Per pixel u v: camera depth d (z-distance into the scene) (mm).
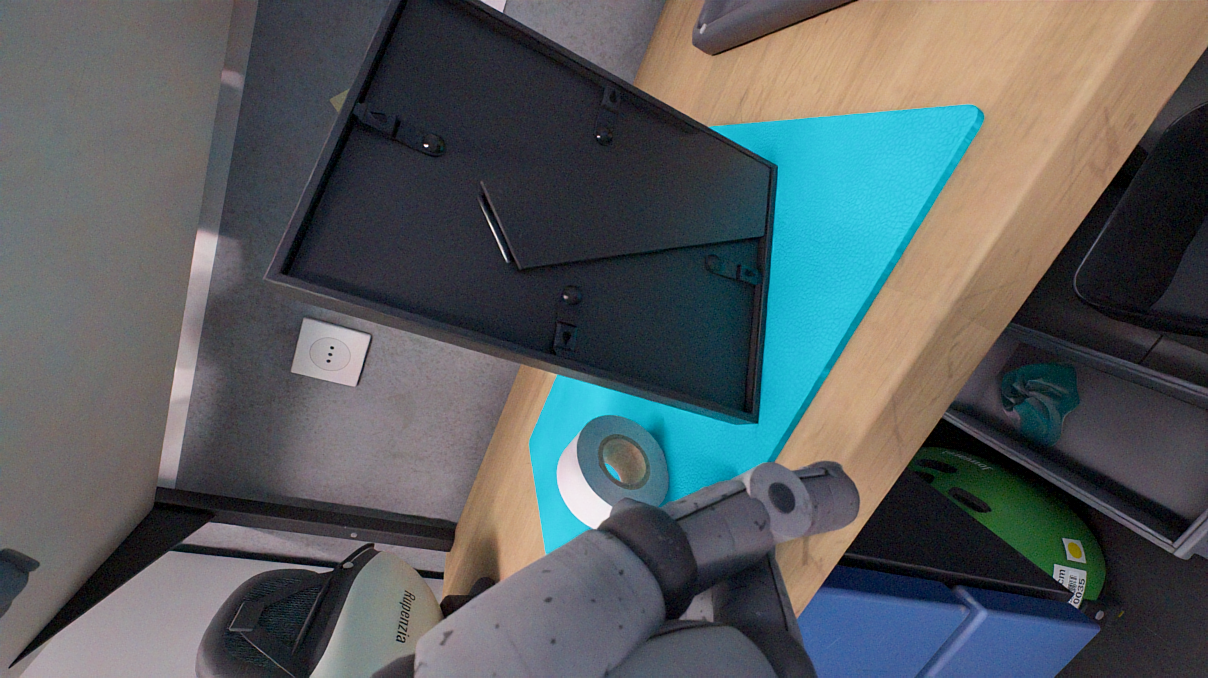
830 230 193
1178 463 516
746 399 204
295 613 367
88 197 345
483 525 604
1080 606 484
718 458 215
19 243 301
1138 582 521
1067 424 611
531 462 480
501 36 191
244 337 602
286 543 734
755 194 228
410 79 170
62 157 312
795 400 184
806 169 219
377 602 396
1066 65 134
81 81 308
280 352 620
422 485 750
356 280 148
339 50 511
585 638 74
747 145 274
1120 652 518
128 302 428
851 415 164
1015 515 510
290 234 138
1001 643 272
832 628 224
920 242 159
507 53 190
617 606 80
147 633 574
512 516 499
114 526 530
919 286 155
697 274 208
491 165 177
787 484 116
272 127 524
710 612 141
